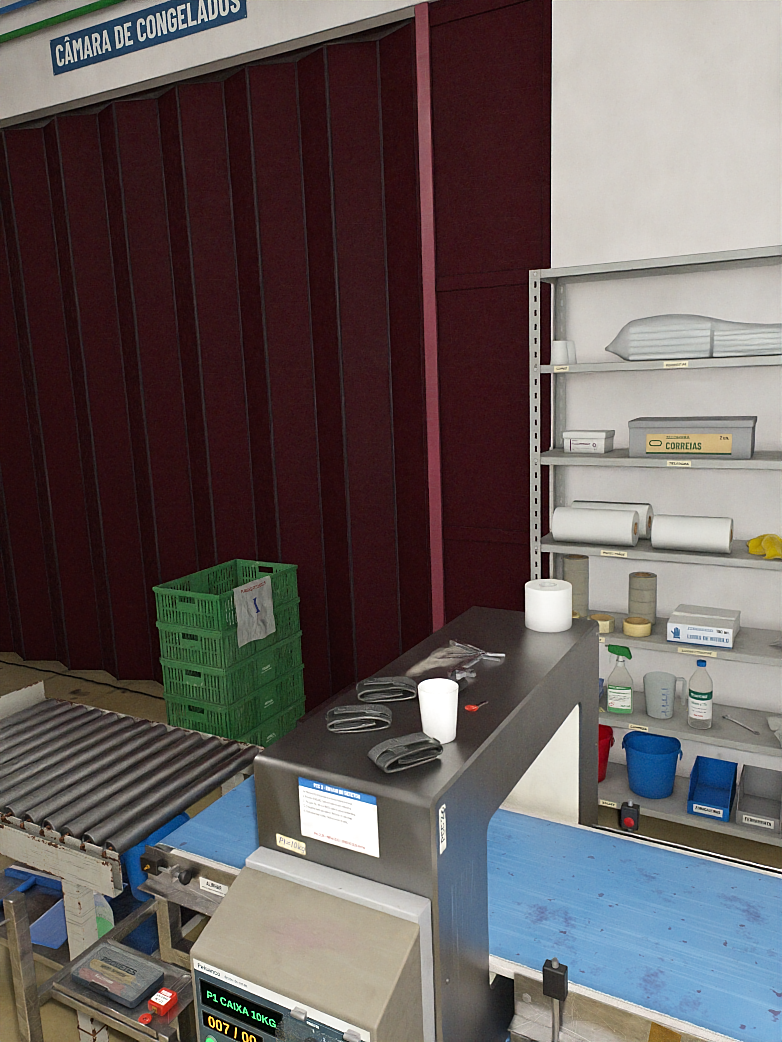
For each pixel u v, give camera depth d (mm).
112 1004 1581
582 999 1428
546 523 3448
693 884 1721
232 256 4114
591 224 3133
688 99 2898
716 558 2812
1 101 4540
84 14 4087
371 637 4070
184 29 3867
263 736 3911
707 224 2939
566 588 1961
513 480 3504
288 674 4048
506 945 1560
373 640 4072
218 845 1926
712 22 2821
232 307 4164
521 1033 1462
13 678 5151
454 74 3308
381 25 3408
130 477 4753
